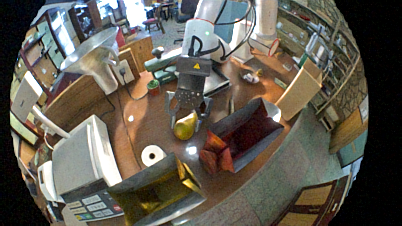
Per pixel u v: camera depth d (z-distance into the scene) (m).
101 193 0.192
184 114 0.416
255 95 0.458
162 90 0.481
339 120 0.863
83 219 0.133
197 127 0.336
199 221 0.779
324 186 0.339
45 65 0.632
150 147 0.287
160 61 0.423
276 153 1.110
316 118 1.308
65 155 0.201
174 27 3.310
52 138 0.332
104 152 0.271
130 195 0.147
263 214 0.720
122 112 0.429
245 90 0.474
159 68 0.460
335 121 0.902
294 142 1.147
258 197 0.858
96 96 0.443
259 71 0.517
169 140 0.364
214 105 0.434
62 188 0.134
